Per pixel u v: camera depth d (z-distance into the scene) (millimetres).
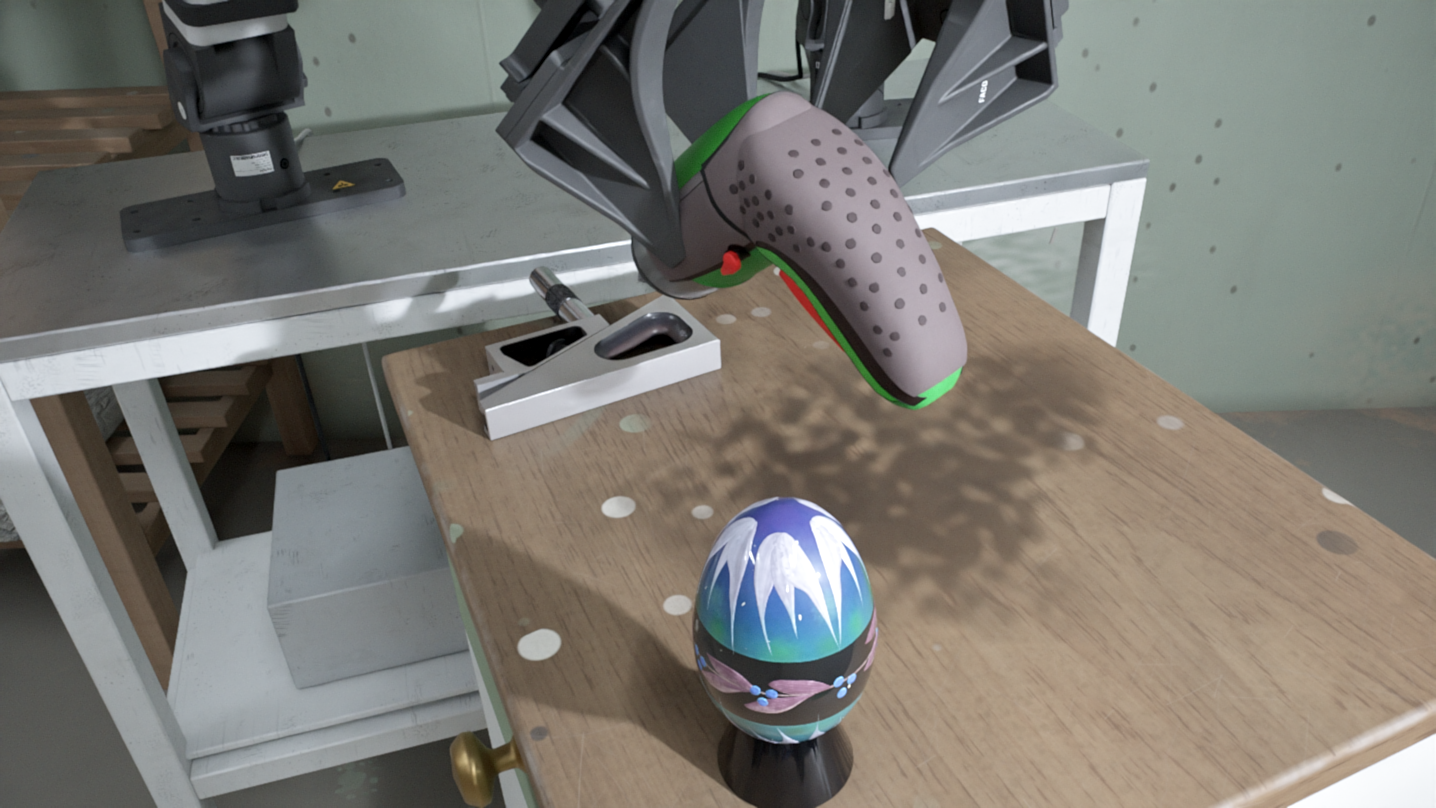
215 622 1043
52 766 1182
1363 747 370
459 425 546
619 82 403
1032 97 453
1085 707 385
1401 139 1422
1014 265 1520
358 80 1377
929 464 504
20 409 718
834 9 459
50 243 800
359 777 1155
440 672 980
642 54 376
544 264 758
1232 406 1650
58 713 1243
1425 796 448
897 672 401
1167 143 1424
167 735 880
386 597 942
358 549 969
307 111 1398
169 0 703
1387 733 373
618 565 455
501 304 767
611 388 553
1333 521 462
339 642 952
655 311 600
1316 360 1606
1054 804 352
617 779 366
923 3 484
